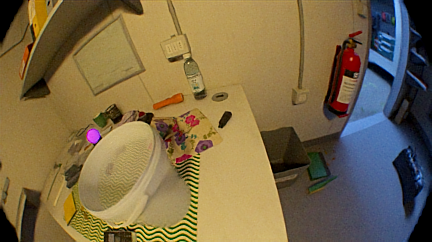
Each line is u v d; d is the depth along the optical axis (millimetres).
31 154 380
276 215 219
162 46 474
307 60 547
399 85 470
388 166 506
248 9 414
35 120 464
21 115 296
